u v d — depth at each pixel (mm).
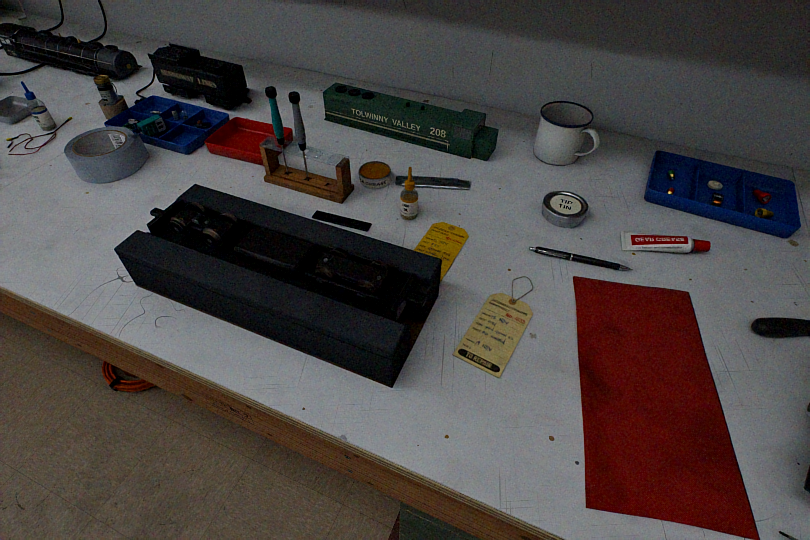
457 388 513
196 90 941
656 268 642
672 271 638
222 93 911
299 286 536
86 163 746
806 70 715
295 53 1071
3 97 988
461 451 465
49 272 634
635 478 444
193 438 1404
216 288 524
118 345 574
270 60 1113
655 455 460
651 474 447
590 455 459
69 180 782
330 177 789
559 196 720
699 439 471
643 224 706
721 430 478
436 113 832
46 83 1035
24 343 1642
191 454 1371
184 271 540
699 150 850
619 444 467
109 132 809
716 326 573
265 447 1386
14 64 1105
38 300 600
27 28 1085
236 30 1095
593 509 428
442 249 665
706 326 573
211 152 833
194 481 1318
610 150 849
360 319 492
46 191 760
